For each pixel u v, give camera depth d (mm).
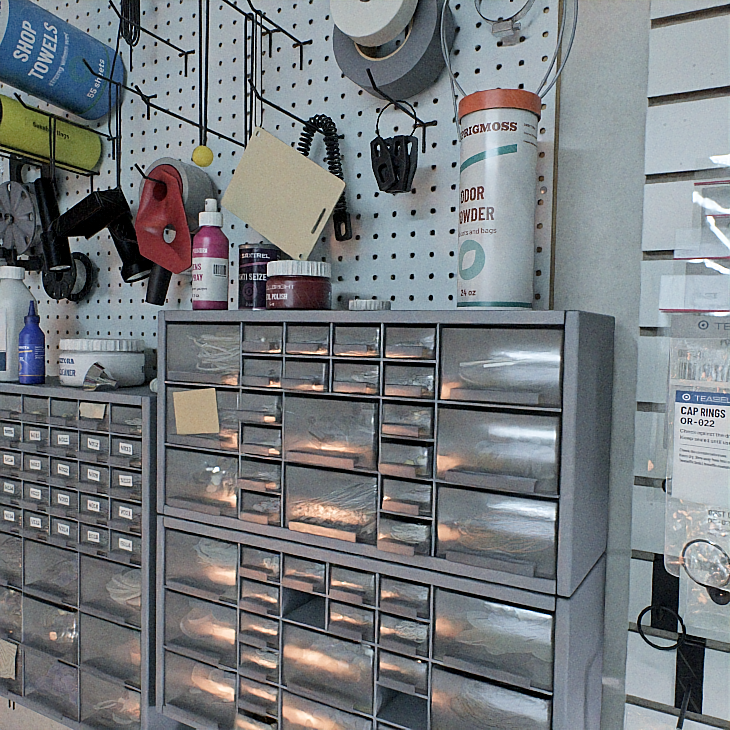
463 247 653
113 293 1084
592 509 643
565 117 745
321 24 875
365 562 679
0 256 1101
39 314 1179
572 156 743
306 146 847
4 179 1217
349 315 679
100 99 1029
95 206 919
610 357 691
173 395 805
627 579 727
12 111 942
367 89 788
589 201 735
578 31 736
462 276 654
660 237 684
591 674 670
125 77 1056
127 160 1059
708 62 658
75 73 978
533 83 742
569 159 744
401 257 828
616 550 732
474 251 641
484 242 635
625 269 719
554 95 731
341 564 693
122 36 964
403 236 825
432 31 732
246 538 754
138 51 1040
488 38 765
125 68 1055
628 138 714
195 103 986
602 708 744
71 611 972
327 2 869
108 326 1092
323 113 877
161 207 922
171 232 1017
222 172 964
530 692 684
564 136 746
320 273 743
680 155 672
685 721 685
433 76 777
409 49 746
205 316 775
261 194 816
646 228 690
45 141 991
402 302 829
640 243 711
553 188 736
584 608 630
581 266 741
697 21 661
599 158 729
